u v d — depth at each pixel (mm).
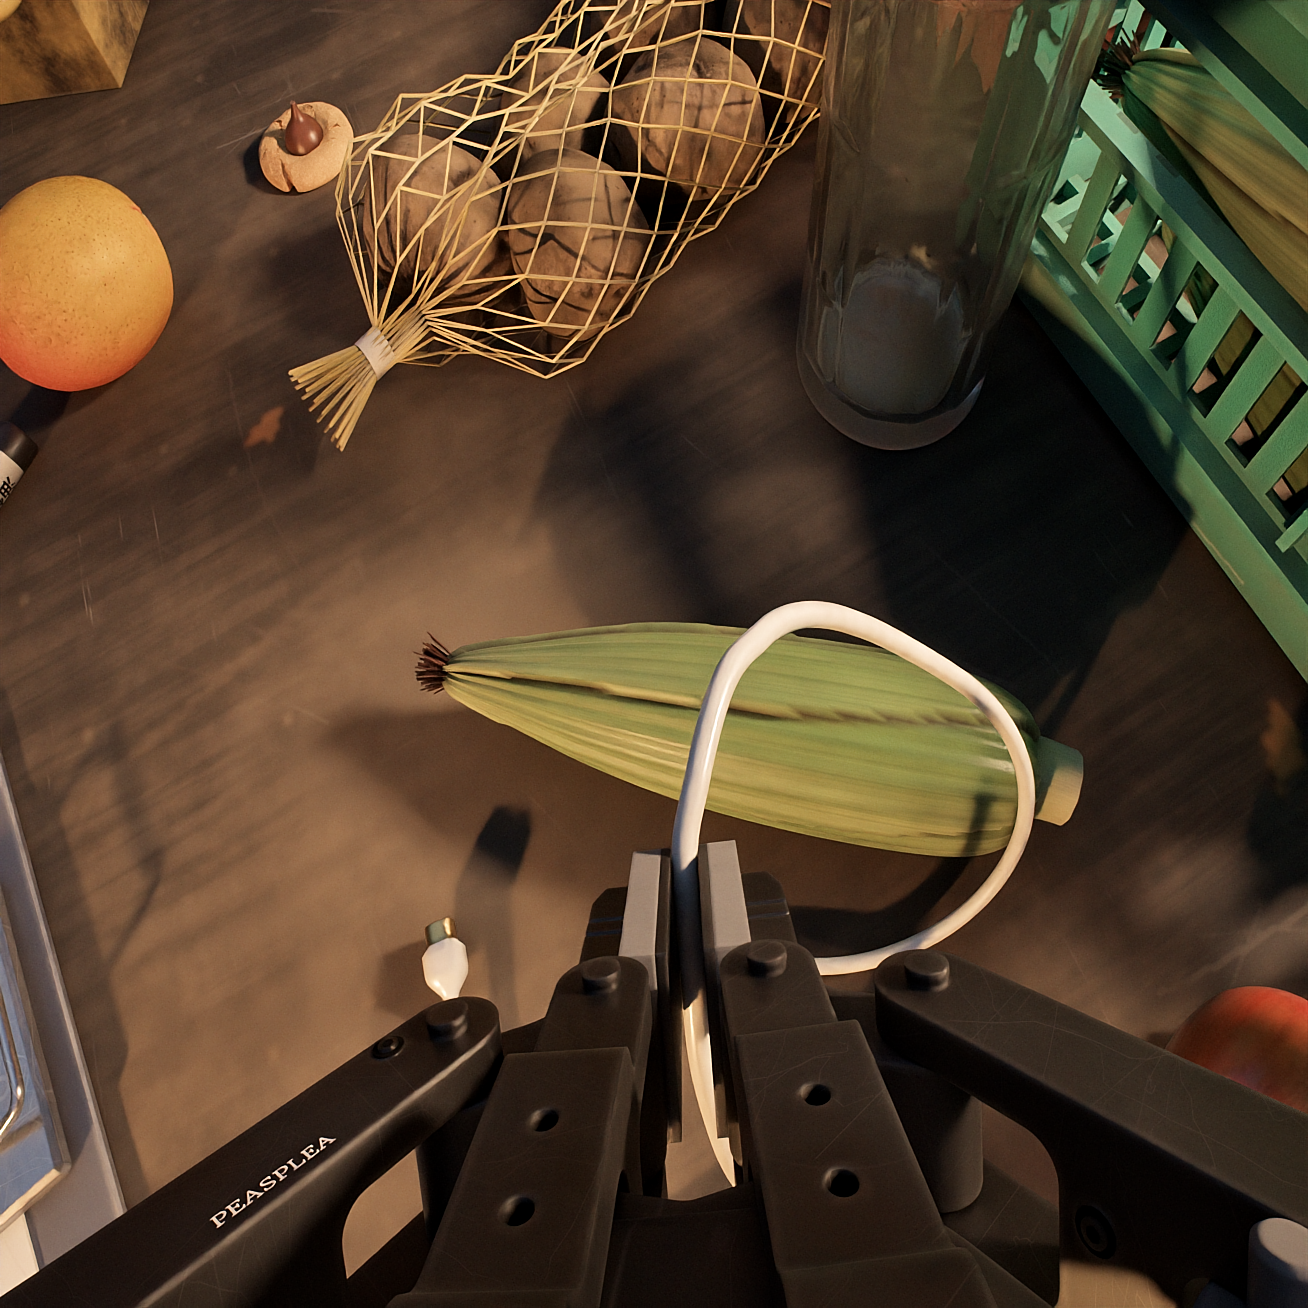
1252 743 295
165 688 338
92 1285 65
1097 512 332
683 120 361
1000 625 319
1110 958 274
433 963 277
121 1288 64
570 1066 74
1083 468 339
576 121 382
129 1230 70
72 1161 275
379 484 365
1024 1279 79
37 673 346
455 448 368
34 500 378
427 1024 92
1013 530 332
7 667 348
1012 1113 76
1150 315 311
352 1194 77
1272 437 281
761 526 342
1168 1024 266
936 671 207
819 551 336
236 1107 280
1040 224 347
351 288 407
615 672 267
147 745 330
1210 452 304
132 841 316
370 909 300
